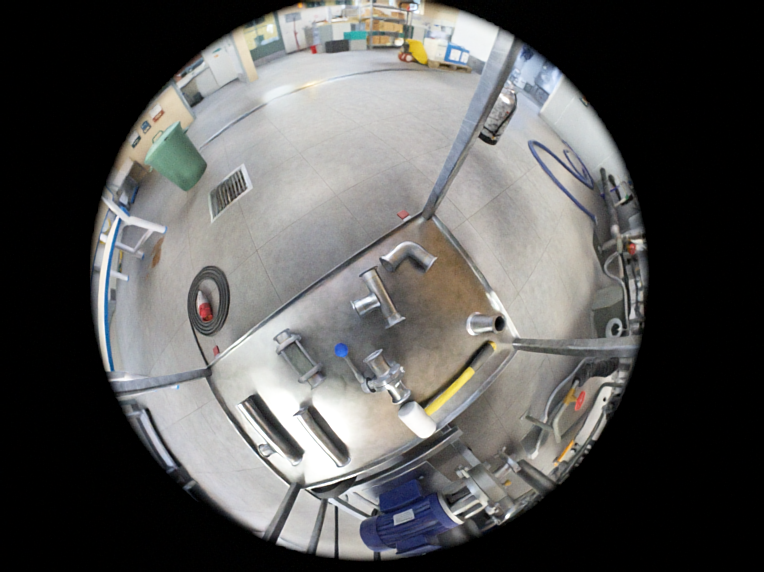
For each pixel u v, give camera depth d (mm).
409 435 362
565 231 705
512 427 467
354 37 1369
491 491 140
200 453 371
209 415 464
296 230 662
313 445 349
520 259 647
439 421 370
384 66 1247
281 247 646
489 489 148
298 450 341
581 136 798
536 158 836
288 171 737
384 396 391
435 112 900
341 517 338
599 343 124
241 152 803
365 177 722
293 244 649
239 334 569
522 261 646
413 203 693
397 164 744
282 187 714
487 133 758
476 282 457
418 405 353
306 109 900
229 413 351
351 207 685
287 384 393
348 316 436
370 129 814
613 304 375
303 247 646
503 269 635
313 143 786
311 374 342
